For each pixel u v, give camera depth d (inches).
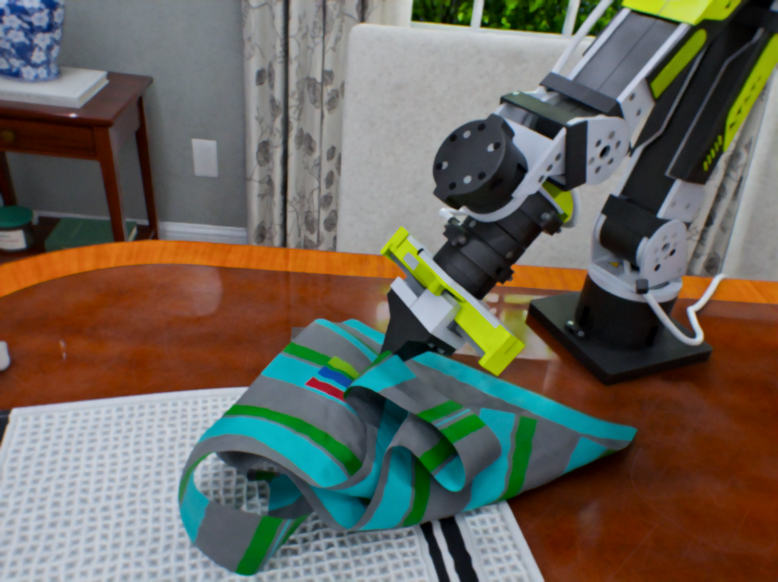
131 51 75.34
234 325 28.75
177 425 23.56
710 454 25.15
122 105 66.48
